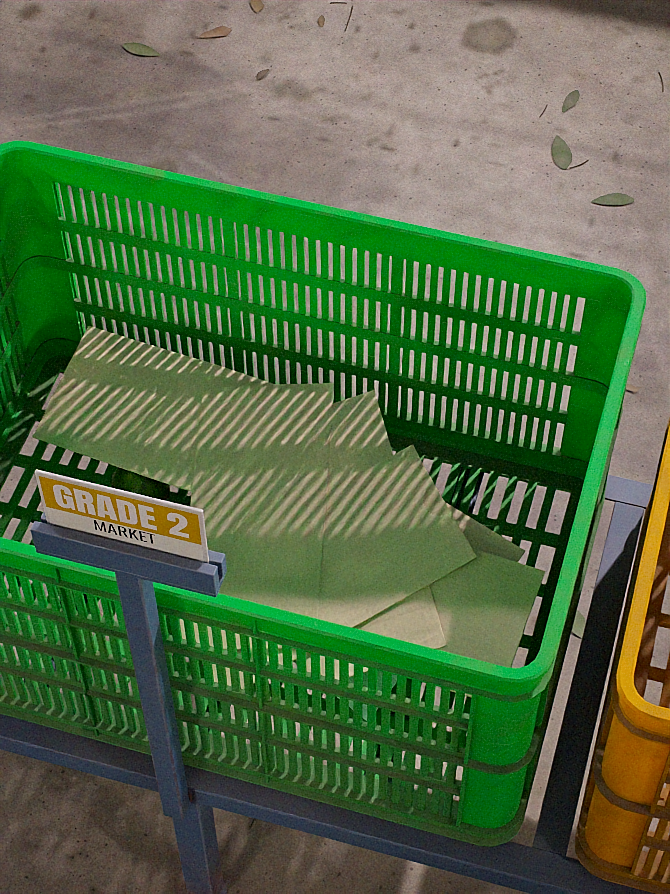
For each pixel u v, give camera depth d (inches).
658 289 90.76
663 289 90.75
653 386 86.99
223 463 65.73
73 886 71.72
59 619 55.68
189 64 100.95
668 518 67.39
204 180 62.01
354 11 103.65
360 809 60.28
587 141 97.18
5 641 57.89
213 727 58.59
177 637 54.57
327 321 65.72
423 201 94.50
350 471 64.61
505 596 61.54
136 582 49.15
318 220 61.40
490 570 62.05
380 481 64.12
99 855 72.51
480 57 101.26
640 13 103.49
